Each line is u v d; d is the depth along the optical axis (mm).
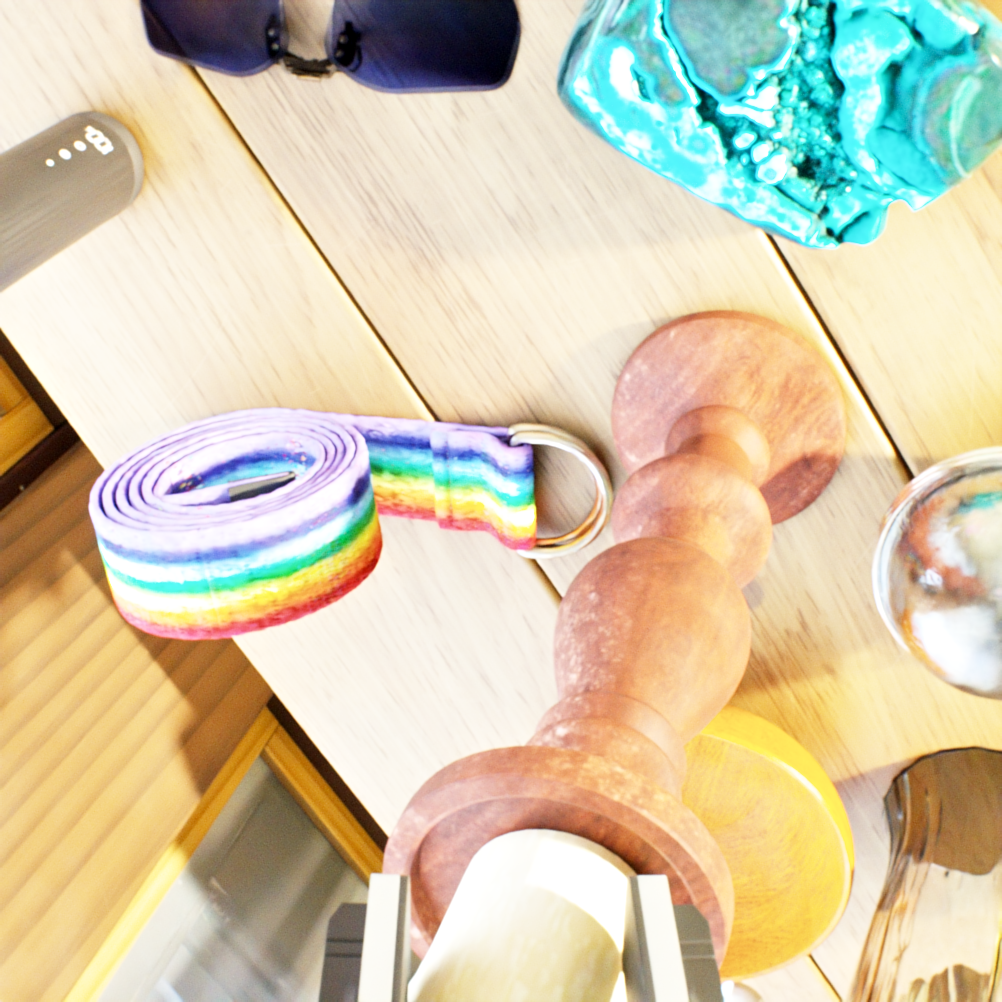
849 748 540
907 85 391
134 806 593
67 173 463
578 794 282
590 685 348
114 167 486
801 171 417
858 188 410
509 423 515
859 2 384
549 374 502
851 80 392
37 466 664
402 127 474
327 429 514
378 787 612
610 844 293
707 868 284
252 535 462
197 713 645
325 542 477
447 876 310
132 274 528
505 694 571
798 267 460
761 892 552
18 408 683
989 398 462
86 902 553
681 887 294
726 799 556
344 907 261
